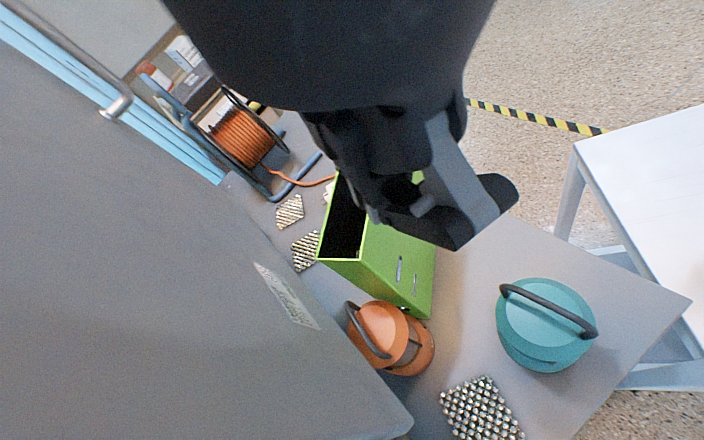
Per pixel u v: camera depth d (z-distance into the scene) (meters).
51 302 0.074
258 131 0.831
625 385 0.723
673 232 0.476
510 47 1.862
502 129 1.615
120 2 2.247
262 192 0.911
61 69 1.332
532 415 0.429
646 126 0.564
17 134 0.131
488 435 0.434
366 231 0.329
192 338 0.101
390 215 0.126
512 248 0.544
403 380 0.529
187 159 1.778
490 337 0.496
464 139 1.704
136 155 0.235
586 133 1.391
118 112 0.272
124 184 0.169
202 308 0.121
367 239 0.330
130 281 0.102
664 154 0.530
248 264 0.216
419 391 0.509
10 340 0.061
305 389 0.128
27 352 0.062
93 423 0.059
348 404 0.146
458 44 0.056
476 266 0.560
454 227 0.081
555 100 1.546
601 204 0.567
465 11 0.050
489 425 0.438
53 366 0.063
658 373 0.547
